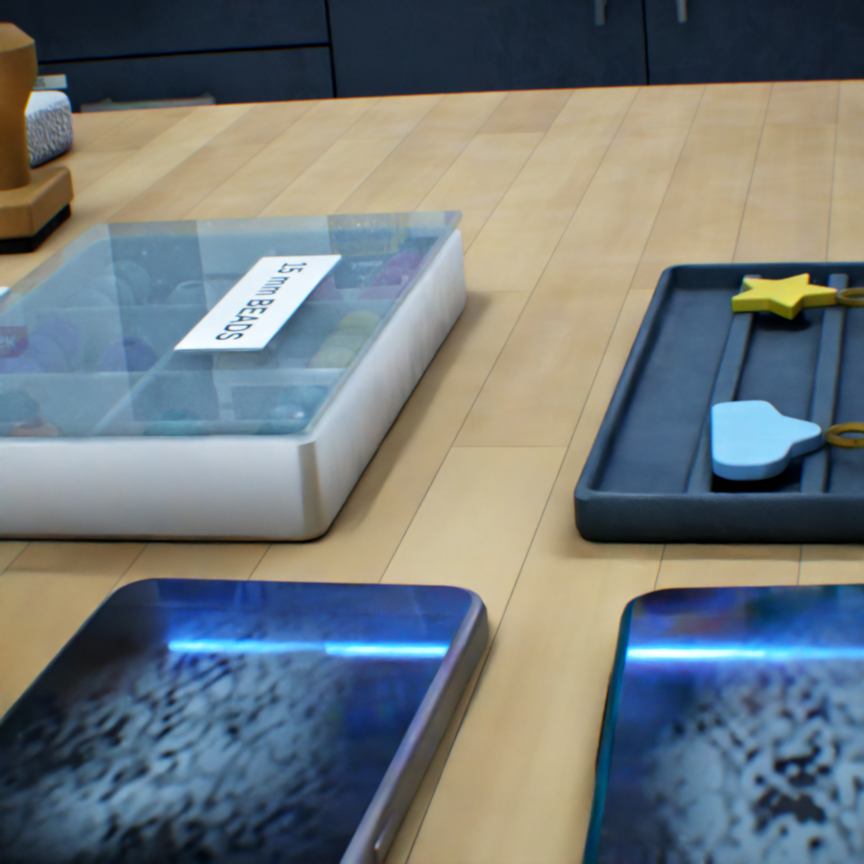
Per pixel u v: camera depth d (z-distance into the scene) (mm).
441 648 340
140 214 677
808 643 329
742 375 467
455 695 335
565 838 298
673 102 771
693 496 388
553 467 435
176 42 2436
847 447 405
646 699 317
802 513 383
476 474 435
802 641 330
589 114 763
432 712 322
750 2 2283
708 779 292
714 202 628
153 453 407
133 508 412
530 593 378
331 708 323
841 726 302
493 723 332
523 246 599
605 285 555
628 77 2342
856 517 381
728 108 754
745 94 776
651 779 294
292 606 360
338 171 709
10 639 377
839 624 334
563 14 2331
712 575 378
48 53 2473
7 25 644
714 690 317
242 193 692
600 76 2348
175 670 340
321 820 291
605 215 624
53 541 420
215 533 410
